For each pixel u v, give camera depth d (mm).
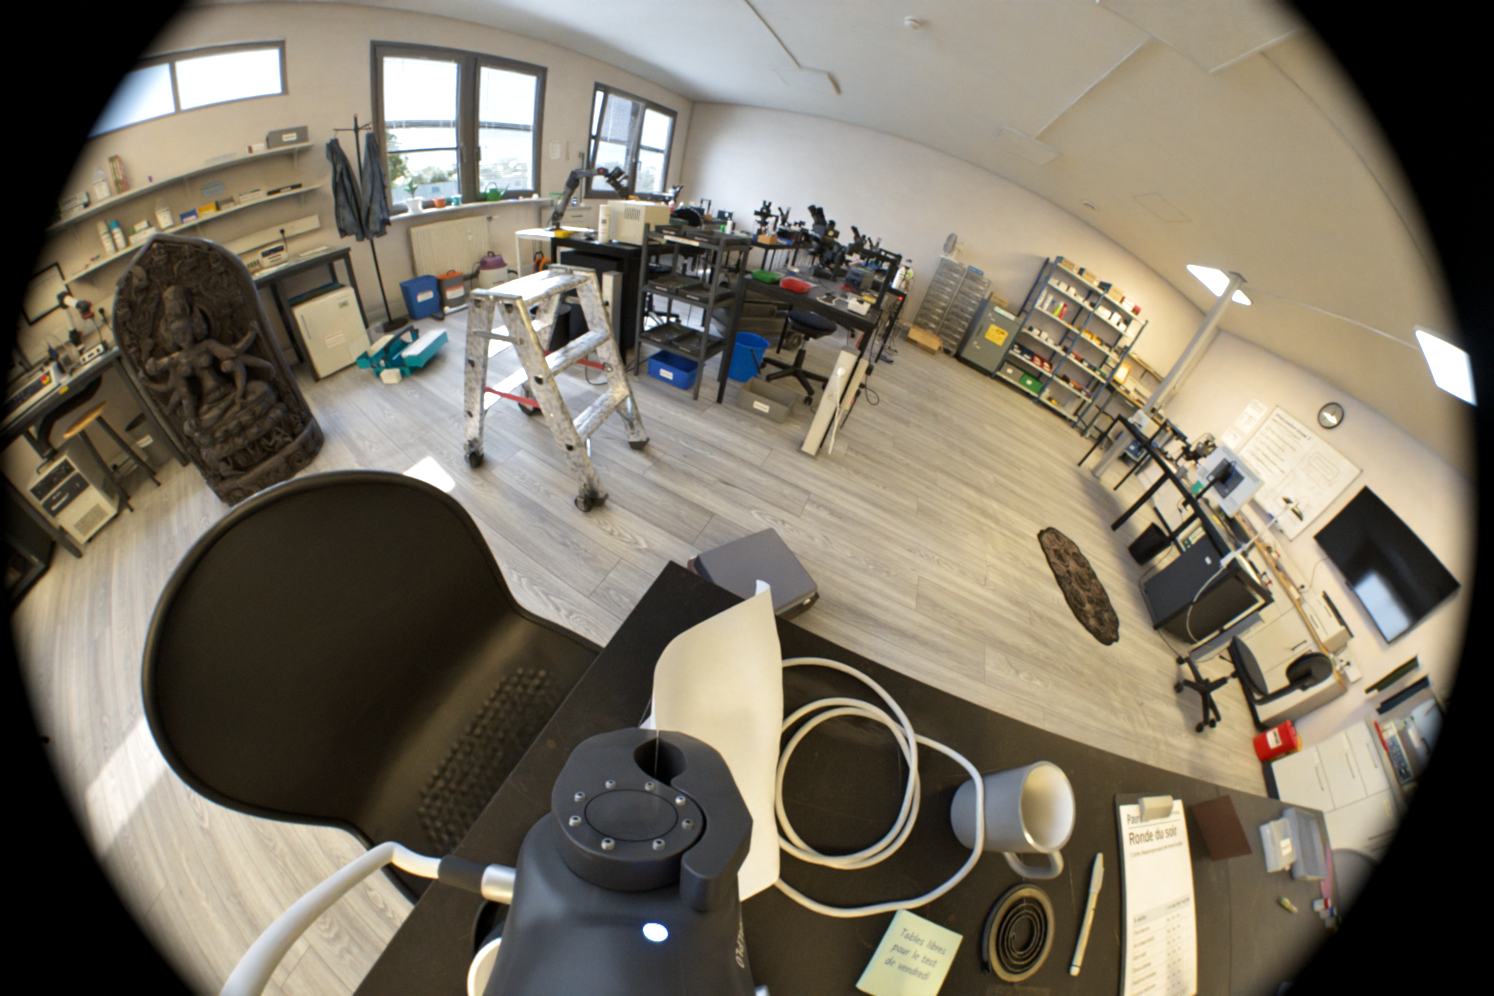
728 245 1523
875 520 1620
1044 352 4008
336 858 323
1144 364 3137
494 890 53
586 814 73
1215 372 2393
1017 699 1060
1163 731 942
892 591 1343
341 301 1368
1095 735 948
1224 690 1132
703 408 1977
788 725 286
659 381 2098
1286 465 1309
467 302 2613
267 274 864
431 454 1313
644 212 1591
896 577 1399
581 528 1252
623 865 57
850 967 138
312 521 234
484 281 2656
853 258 4524
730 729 255
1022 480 2320
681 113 3730
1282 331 1088
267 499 182
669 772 133
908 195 3659
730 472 1641
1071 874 176
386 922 279
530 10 1146
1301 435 1139
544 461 1442
